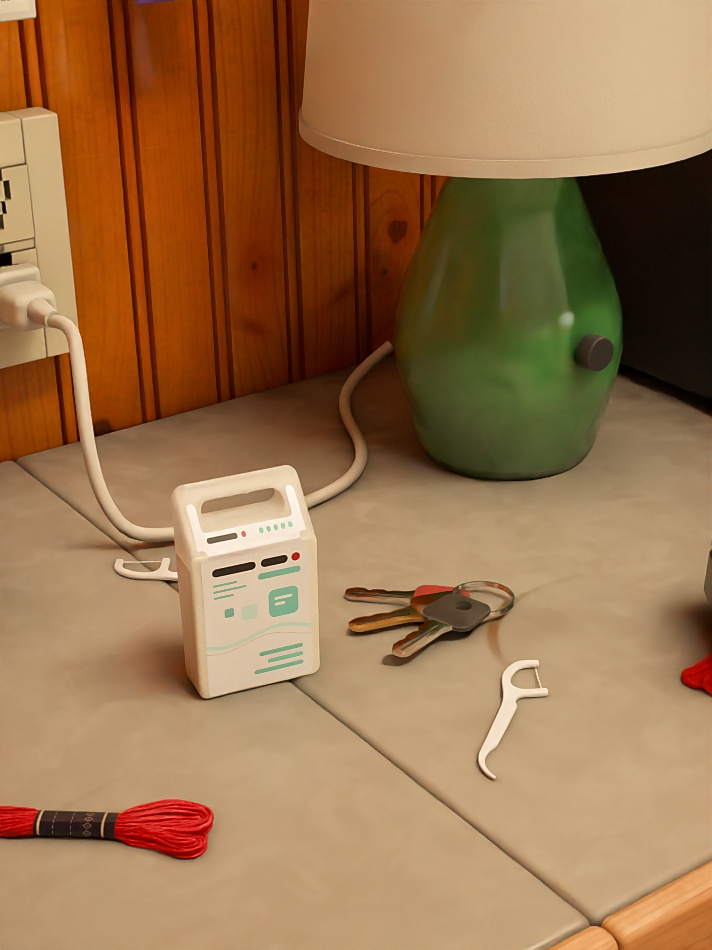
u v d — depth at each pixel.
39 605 0.660
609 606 0.650
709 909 0.494
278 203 0.837
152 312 0.817
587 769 0.550
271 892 0.495
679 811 0.528
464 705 0.587
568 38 0.624
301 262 0.859
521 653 0.618
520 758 0.556
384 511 0.731
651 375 0.853
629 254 0.839
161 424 0.827
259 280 0.847
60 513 0.736
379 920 0.483
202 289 0.828
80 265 0.783
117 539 0.714
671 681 0.598
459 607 0.642
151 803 0.528
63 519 0.731
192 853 0.511
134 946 0.475
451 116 0.638
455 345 0.723
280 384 0.878
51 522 0.728
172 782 0.548
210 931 0.480
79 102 0.754
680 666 0.608
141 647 0.628
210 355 0.845
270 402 0.851
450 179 0.730
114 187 0.780
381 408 0.841
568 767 0.551
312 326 0.877
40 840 0.521
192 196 0.806
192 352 0.838
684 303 0.815
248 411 0.841
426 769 0.551
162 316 0.820
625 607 0.649
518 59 0.626
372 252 0.884
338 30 0.663
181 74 0.780
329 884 0.498
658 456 0.779
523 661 0.609
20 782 0.549
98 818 0.521
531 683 0.599
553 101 0.631
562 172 0.640
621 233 0.840
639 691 0.593
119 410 0.824
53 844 0.519
